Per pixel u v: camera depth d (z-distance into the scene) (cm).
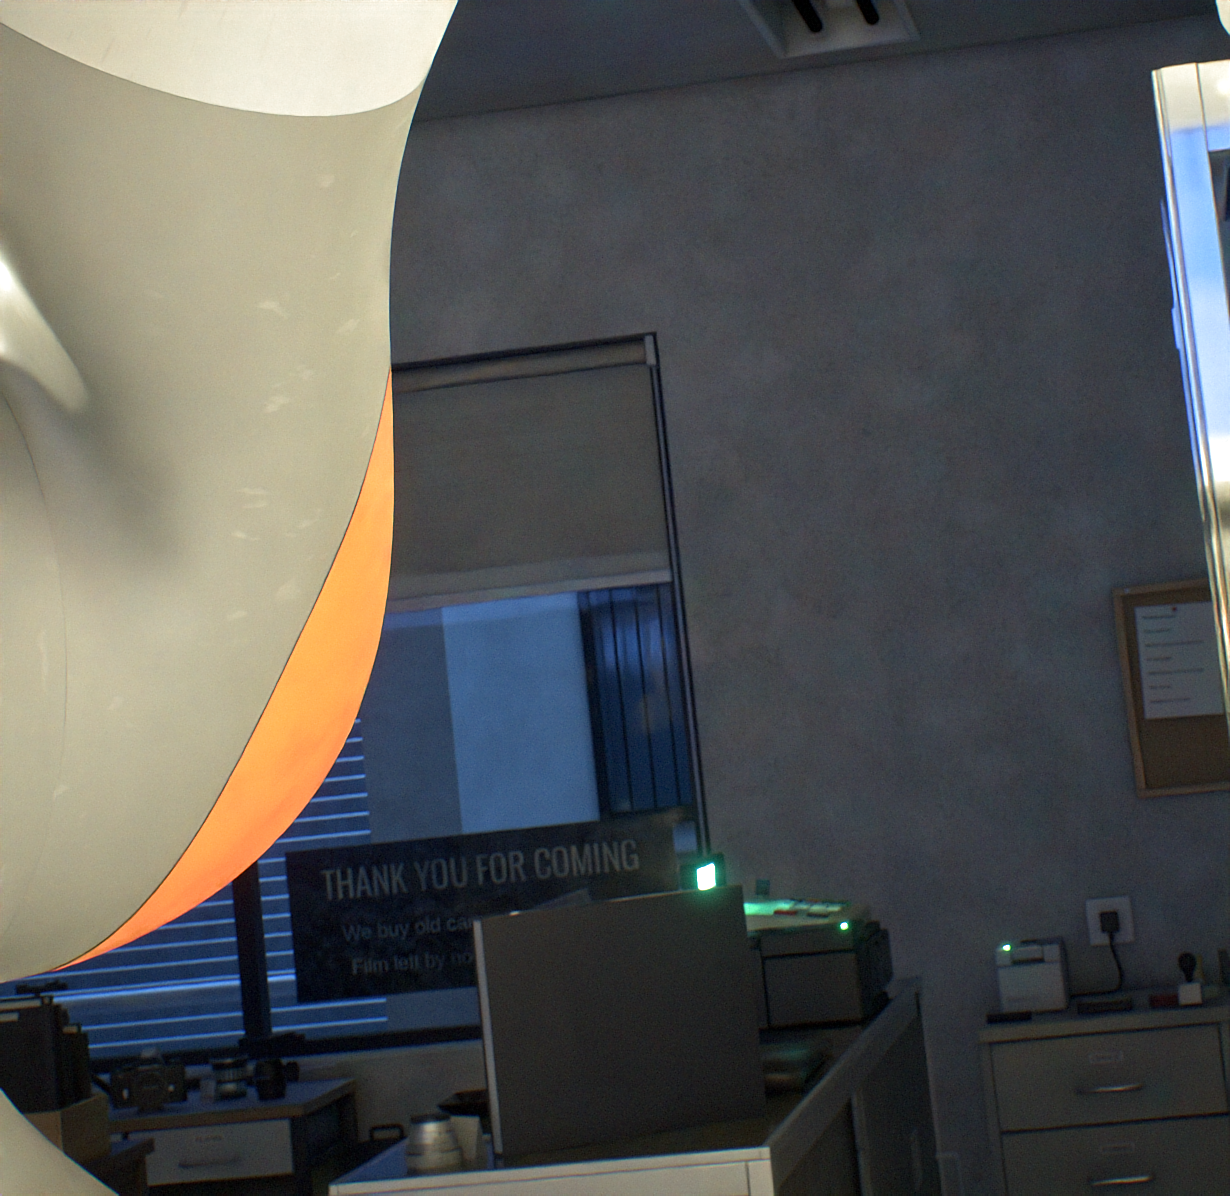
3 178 69.4
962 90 640.1
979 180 637.3
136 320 71.7
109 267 70.5
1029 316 632.4
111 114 67.7
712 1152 318.7
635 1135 336.5
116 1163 476.1
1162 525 623.1
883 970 464.0
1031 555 626.6
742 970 344.3
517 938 335.2
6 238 71.3
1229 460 346.1
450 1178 322.7
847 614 631.2
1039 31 632.6
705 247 644.9
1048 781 620.8
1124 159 633.0
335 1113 629.2
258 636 78.1
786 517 635.5
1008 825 621.0
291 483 76.3
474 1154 332.6
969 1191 613.9
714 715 633.1
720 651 634.5
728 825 630.0
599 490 648.1
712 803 631.1
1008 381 631.5
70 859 76.8
